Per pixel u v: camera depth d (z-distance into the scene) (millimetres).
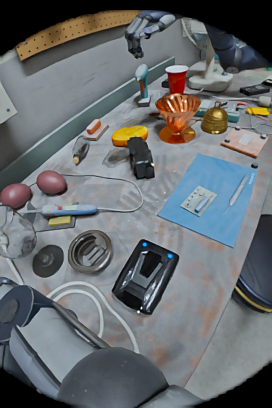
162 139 508
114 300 283
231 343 844
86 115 593
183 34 869
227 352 822
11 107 339
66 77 506
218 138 480
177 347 232
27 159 491
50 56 435
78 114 571
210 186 383
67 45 454
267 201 1300
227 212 340
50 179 406
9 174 464
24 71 403
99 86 620
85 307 283
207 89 657
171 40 820
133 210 376
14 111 347
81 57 510
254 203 344
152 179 426
